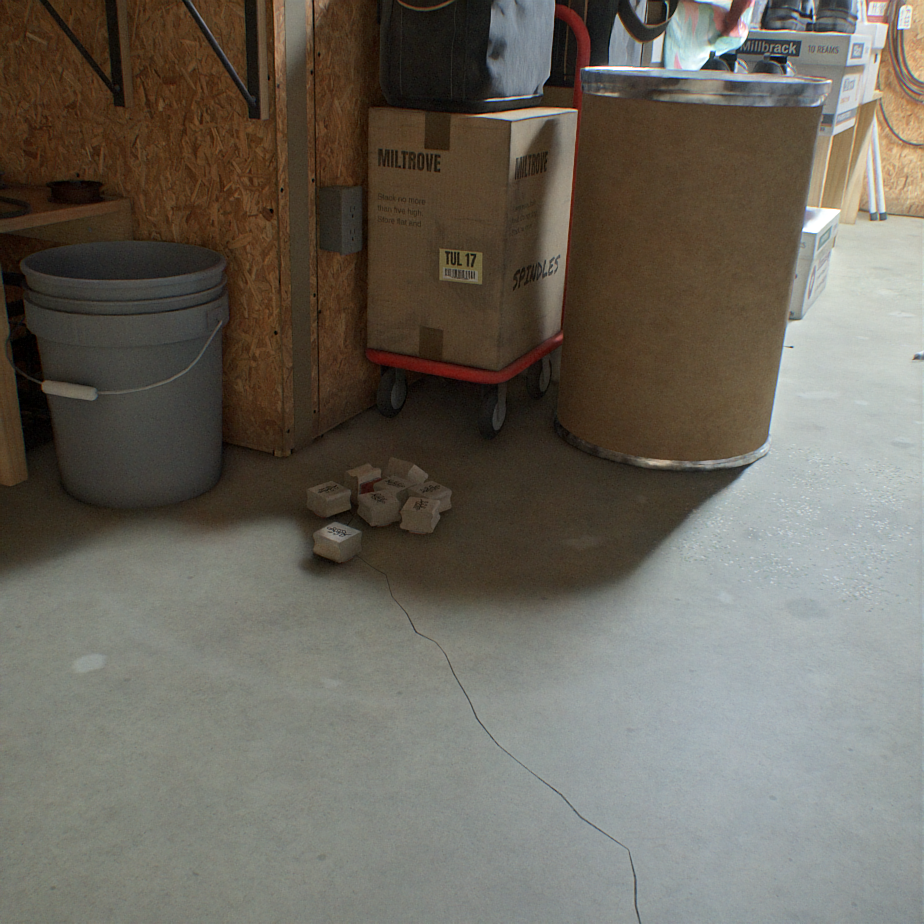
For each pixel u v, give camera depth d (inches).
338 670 49.30
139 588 55.55
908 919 36.68
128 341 59.32
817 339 107.05
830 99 105.43
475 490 68.97
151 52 66.16
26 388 81.81
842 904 37.19
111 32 65.78
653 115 65.43
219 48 58.97
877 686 49.86
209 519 63.45
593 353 73.46
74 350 60.05
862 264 143.95
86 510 63.91
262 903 36.18
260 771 42.49
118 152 70.00
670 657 51.46
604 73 67.00
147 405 61.71
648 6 90.90
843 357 101.36
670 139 65.42
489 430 76.01
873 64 136.69
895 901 37.42
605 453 74.67
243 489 67.65
